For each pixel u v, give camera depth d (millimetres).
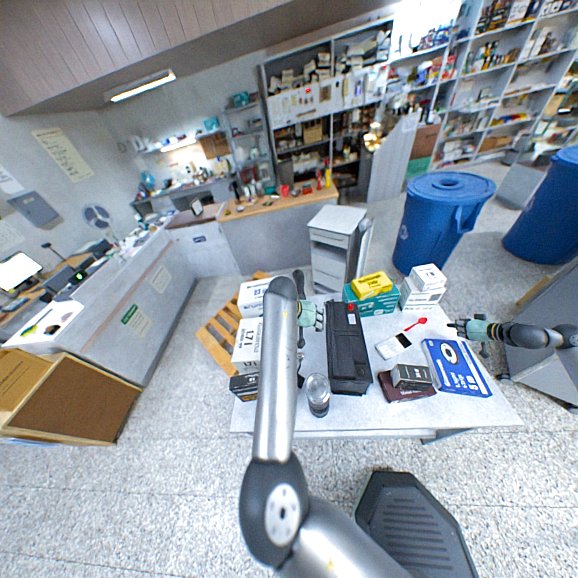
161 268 2175
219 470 1288
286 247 2394
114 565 1087
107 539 1168
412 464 1116
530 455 1040
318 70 2807
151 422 1603
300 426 736
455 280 1934
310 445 1277
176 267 2434
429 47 2637
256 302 839
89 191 3104
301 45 2782
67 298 1479
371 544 222
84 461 1503
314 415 746
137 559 1086
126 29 1774
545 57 2797
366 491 955
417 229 1749
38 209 2421
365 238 1462
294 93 2975
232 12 1705
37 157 2498
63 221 2721
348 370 661
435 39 2579
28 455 1629
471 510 959
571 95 4102
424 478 1068
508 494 967
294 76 3001
